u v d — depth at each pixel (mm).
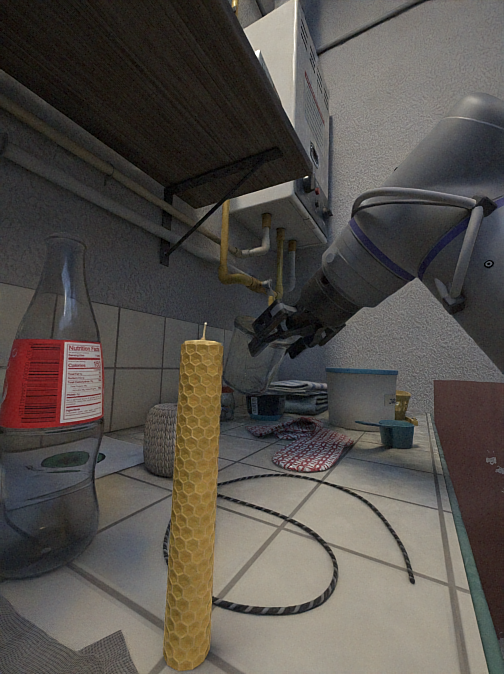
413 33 1008
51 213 445
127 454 392
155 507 256
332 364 1034
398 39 1031
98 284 508
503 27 883
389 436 480
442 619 153
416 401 898
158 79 395
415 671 126
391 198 289
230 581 173
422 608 159
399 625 148
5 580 169
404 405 730
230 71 381
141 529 222
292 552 202
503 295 223
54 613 148
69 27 338
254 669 124
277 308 377
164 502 266
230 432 541
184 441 132
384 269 310
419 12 1005
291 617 150
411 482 335
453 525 246
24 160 393
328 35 1166
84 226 488
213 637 138
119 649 130
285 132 476
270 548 205
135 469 343
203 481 130
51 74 395
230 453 416
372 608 158
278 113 441
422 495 301
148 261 603
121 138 502
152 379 592
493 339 236
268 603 158
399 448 475
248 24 980
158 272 625
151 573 177
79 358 188
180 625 124
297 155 527
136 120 464
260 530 227
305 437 504
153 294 613
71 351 185
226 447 444
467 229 231
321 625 146
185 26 332
